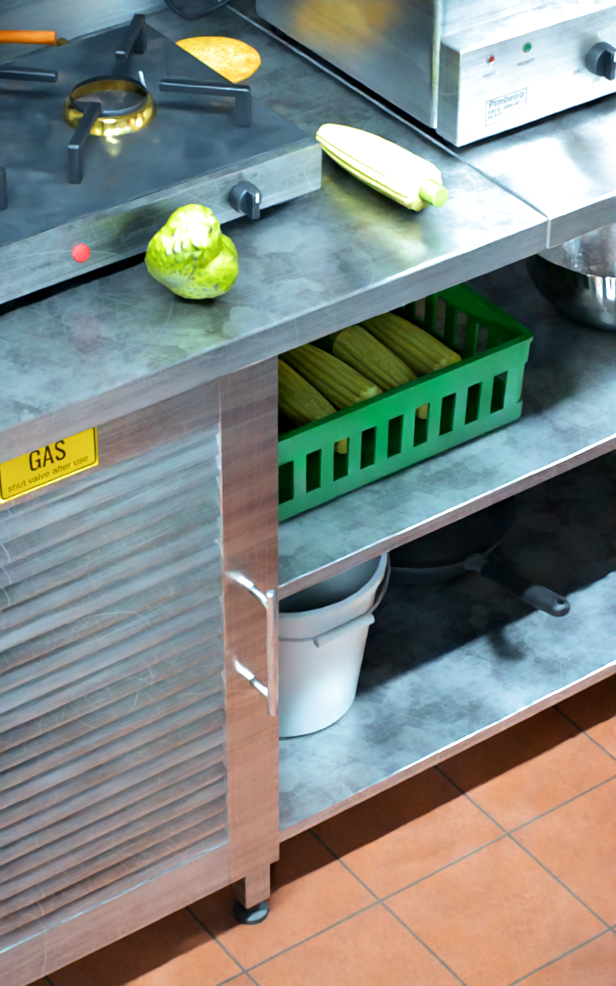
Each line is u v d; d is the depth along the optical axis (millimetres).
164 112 2593
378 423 2801
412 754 3019
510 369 2891
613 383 3018
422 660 3157
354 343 2990
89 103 2520
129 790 2691
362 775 2989
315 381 2951
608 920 3002
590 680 3142
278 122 2577
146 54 2699
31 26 2845
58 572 2457
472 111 2644
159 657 2604
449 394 2848
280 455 2730
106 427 2388
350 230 2549
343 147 2615
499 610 3237
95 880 2730
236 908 3004
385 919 3004
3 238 2392
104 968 2936
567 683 3123
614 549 3339
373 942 2973
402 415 2821
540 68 2672
